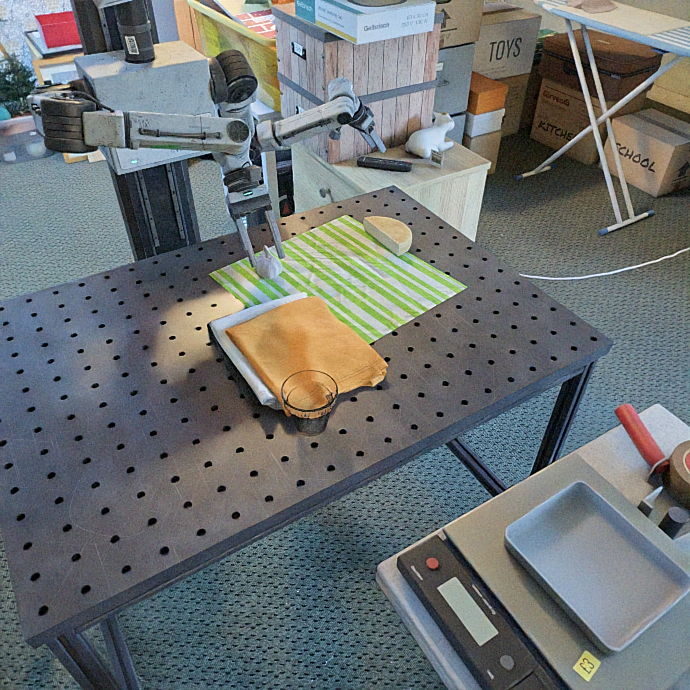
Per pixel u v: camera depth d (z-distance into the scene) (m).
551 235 2.874
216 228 2.908
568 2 2.733
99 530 0.817
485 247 2.795
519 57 3.401
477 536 0.835
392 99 1.880
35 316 1.152
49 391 1.007
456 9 2.627
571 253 2.762
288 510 0.850
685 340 2.322
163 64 1.270
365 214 1.438
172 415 0.969
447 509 1.767
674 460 0.926
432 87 1.929
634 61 3.055
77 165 3.396
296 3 1.730
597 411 2.052
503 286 1.229
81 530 0.817
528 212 3.033
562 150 3.109
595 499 0.857
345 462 0.902
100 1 1.114
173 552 0.794
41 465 0.896
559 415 1.252
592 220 2.978
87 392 1.006
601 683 0.697
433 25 1.644
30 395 1.000
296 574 1.618
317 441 0.932
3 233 2.867
